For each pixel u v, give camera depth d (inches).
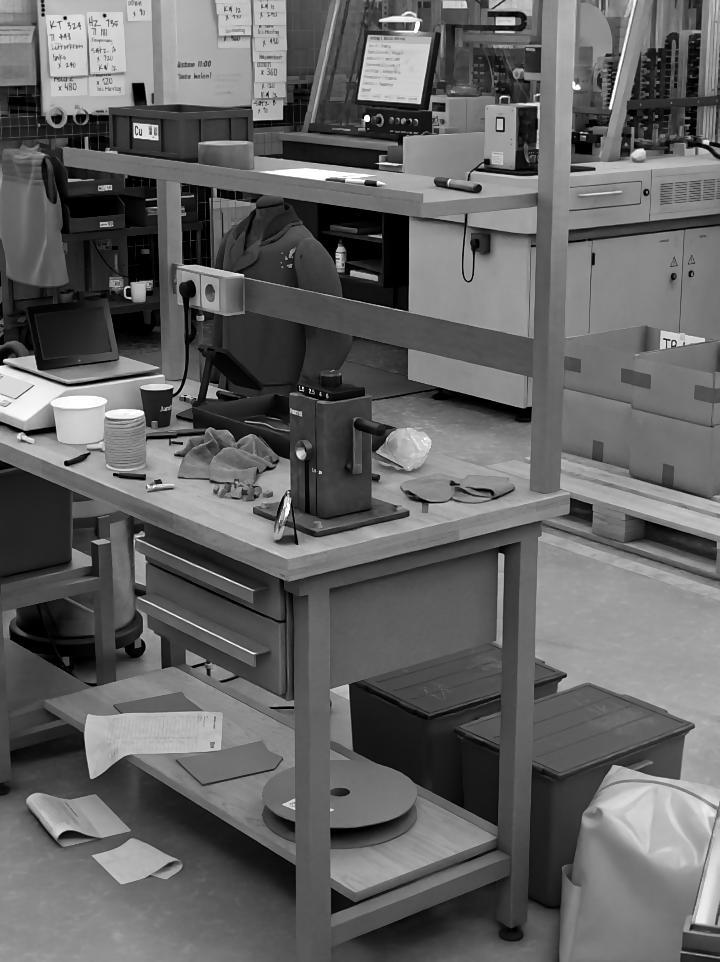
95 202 350.33
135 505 122.85
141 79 363.26
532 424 123.06
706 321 313.64
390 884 125.47
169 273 157.11
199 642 122.55
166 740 148.63
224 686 160.35
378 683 150.50
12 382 145.13
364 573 115.34
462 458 271.20
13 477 158.40
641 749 138.47
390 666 121.13
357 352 352.21
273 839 131.21
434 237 300.31
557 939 132.68
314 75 390.86
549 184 117.91
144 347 357.14
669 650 191.45
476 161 309.99
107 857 145.22
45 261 336.05
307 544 111.91
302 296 142.52
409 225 304.94
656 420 234.55
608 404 243.75
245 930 133.94
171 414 146.80
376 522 116.22
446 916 135.99
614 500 227.82
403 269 316.63
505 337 124.40
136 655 189.13
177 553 121.16
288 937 132.94
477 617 125.40
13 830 150.00
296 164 138.85
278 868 143.48
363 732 152.14
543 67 116.56
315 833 117.46
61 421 136.73
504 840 130.68
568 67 116.22
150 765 143.84
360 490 116.86
